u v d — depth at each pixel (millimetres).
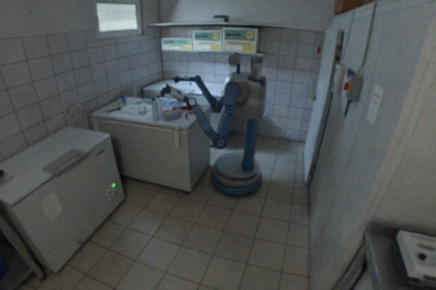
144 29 3230
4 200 1187
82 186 1797
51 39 1837
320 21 2845
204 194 2604
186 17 3382
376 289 825
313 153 2515
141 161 2565
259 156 3357
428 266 694
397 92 812
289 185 2760
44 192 1428
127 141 2489
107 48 2588
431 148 784
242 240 2038
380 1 1027
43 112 1930
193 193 2615
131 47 3022
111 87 2817
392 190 924
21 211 1259
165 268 1757
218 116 3274
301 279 1666
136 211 2326
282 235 2082
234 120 3985
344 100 1621
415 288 732
